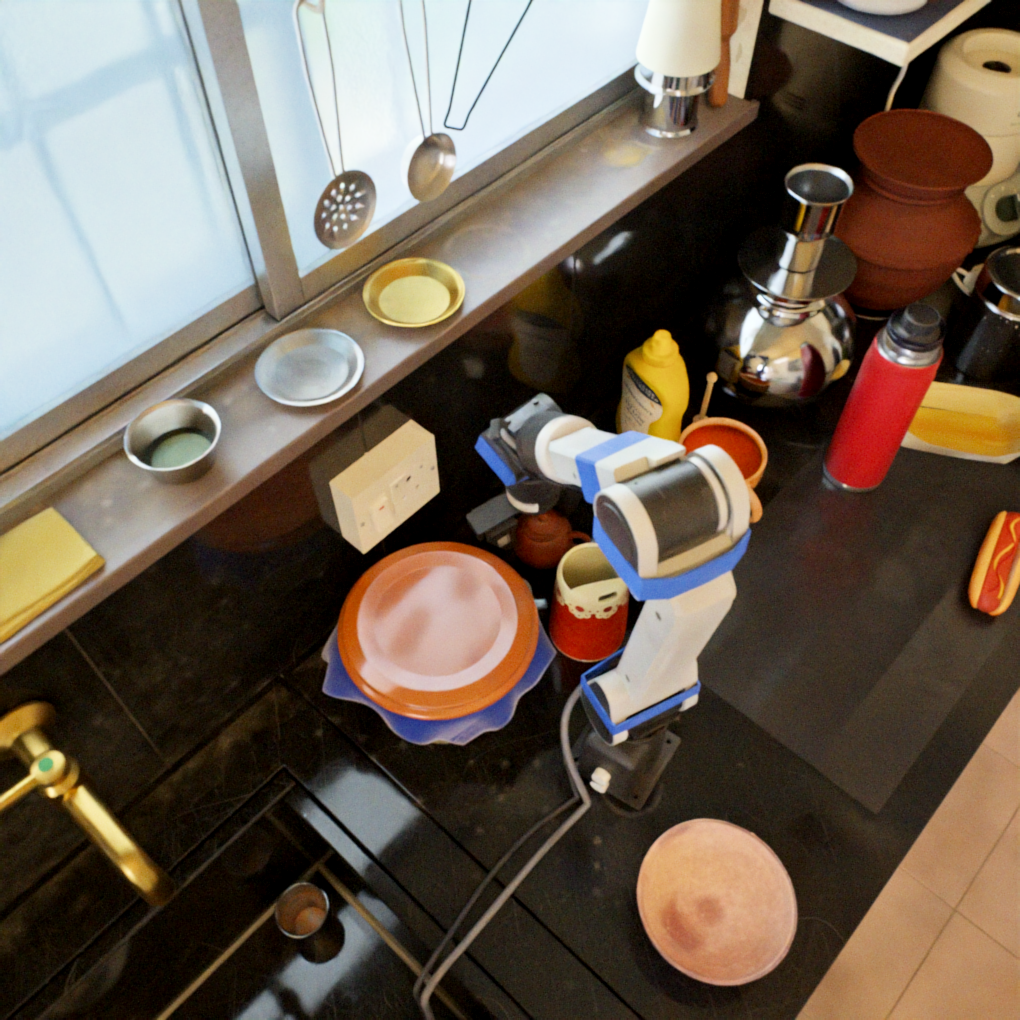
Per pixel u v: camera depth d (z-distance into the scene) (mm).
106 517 792
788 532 1176
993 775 1798
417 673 918
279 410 859
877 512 1193
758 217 1356
